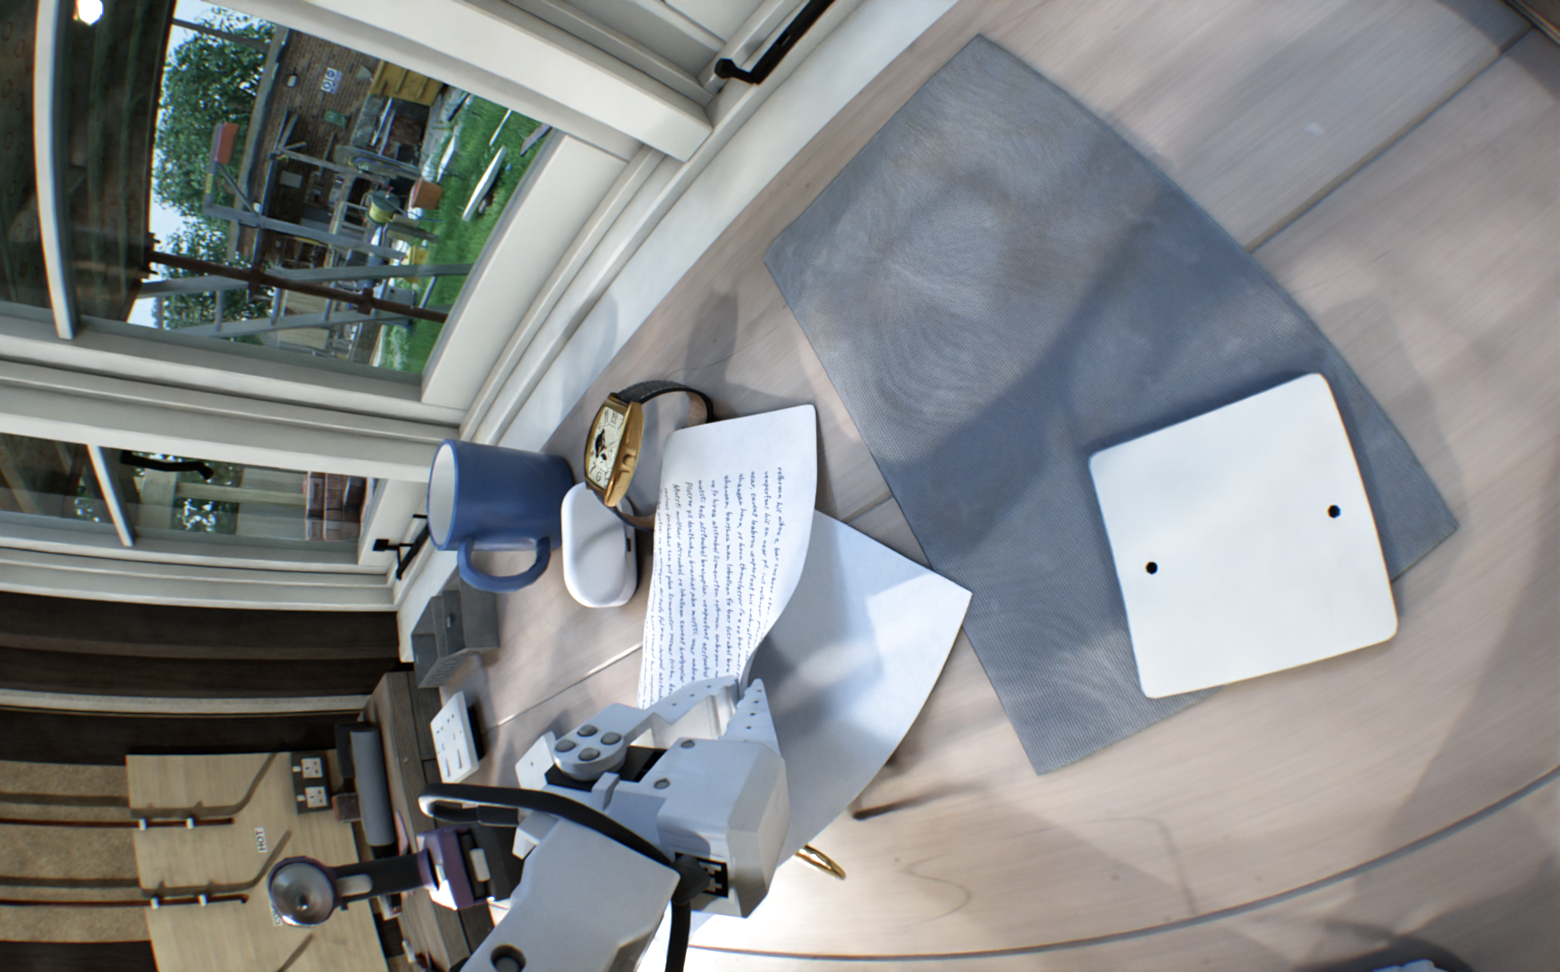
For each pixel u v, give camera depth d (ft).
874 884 0.737
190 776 2.699
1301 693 0.442
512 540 1.306
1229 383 0.528
